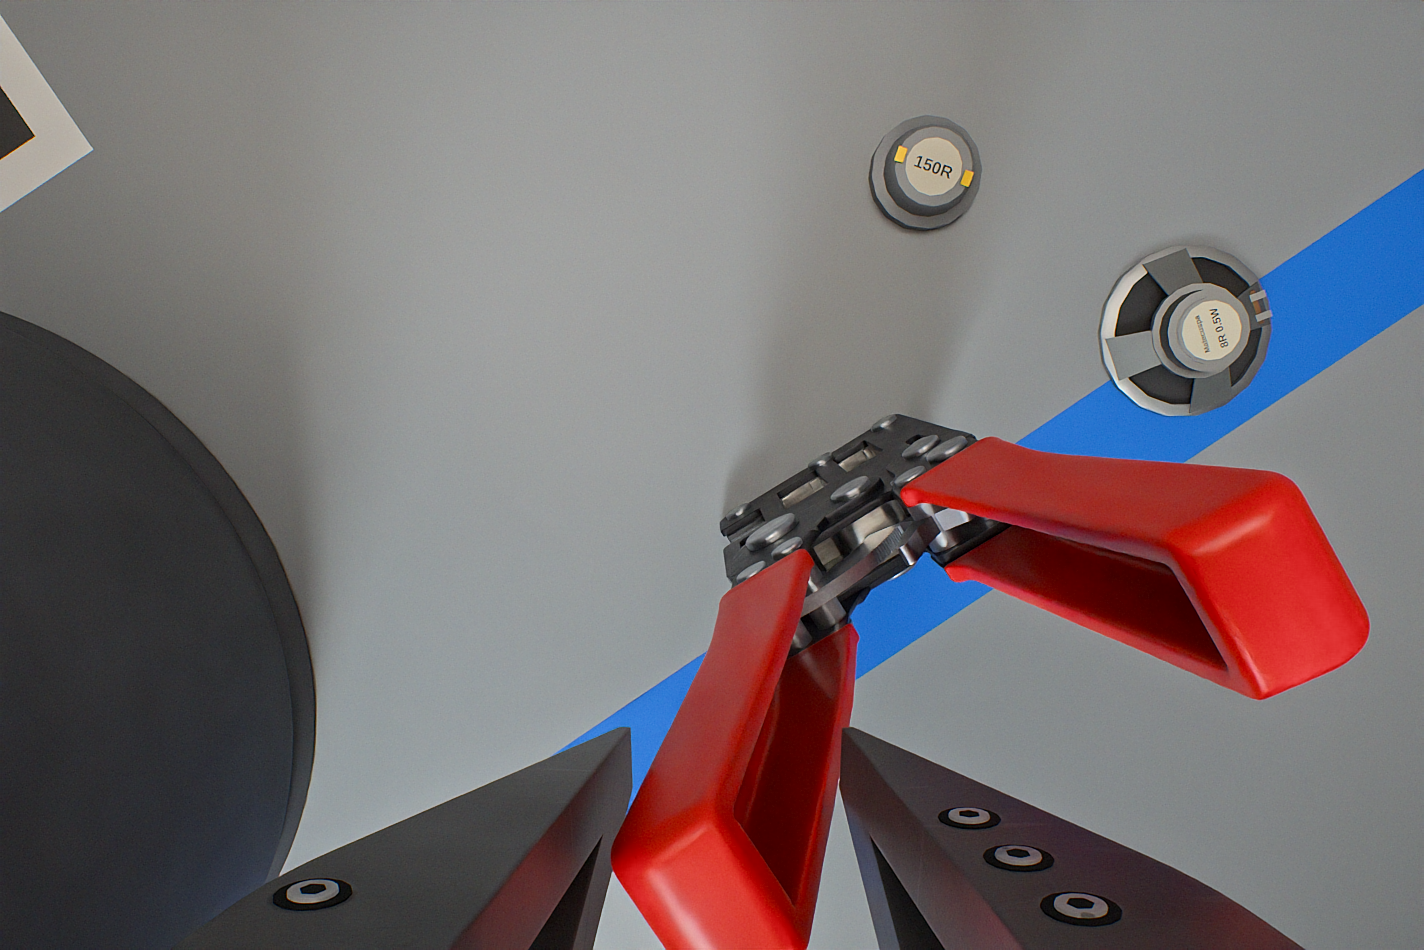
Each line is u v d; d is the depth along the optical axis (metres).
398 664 0.311
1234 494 0.108
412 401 0.300
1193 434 0.304
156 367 0.298
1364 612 0.108
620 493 0.305
